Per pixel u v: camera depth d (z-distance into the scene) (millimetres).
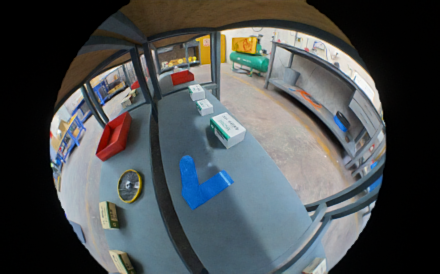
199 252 193
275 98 1192
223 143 435
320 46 354
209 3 89
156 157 647
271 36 1064
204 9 131
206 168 374
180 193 315
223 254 190
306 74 1011
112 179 309
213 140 454
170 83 967
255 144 441
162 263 140
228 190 325
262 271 125
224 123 425
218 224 256
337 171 511
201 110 527
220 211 282
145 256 140
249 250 193
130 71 1878
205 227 249
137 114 616
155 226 232
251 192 318
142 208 263
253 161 390
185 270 138
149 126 524
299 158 633
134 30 98
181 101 673
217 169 372
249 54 1500
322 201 266
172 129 499
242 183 339
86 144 720
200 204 293
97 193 386
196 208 287
